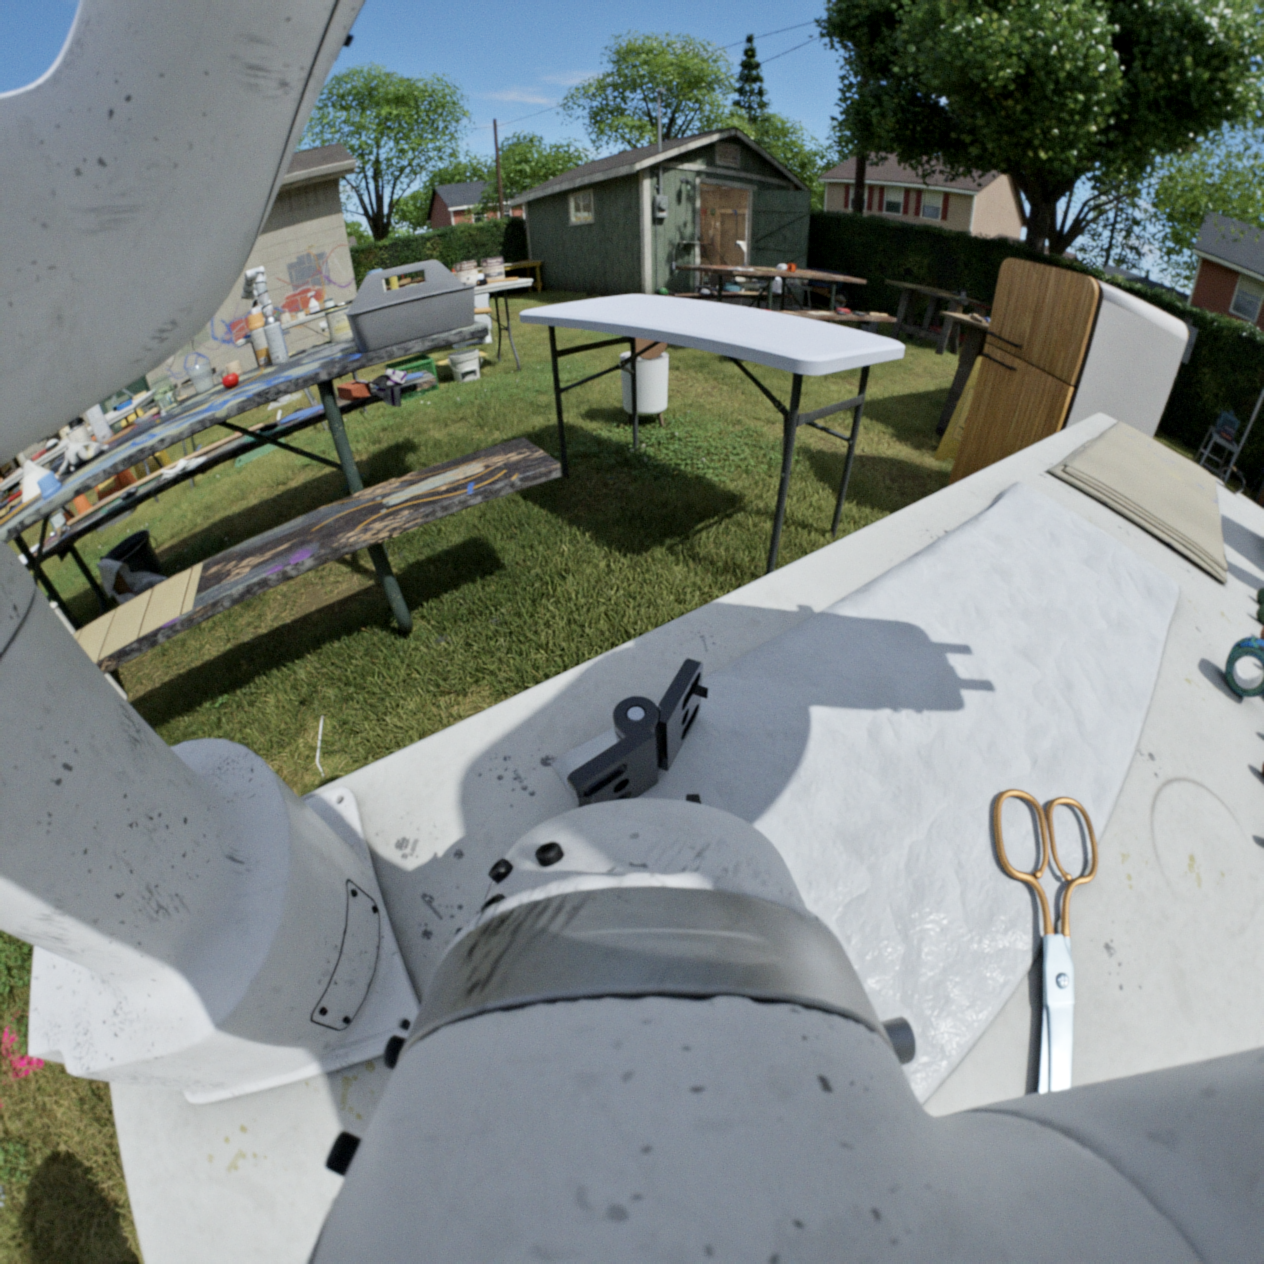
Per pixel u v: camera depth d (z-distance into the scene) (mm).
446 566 1616
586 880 66
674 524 1712
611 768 191
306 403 3631
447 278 1149
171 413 1056
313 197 4080
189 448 3183
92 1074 55
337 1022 124
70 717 66
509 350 4120
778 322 1276
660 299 1670
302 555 922
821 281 3839
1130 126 2346
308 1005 111
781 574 344
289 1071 112
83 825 63
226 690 1201
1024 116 2359
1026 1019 126
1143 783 195
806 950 56
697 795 146
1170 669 256
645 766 209
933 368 4095
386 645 1305
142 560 1567
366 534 978
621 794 209
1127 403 1091
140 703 1143
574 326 1389
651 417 2483
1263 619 282
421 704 1163
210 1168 77
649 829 101
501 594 1455
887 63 3908
